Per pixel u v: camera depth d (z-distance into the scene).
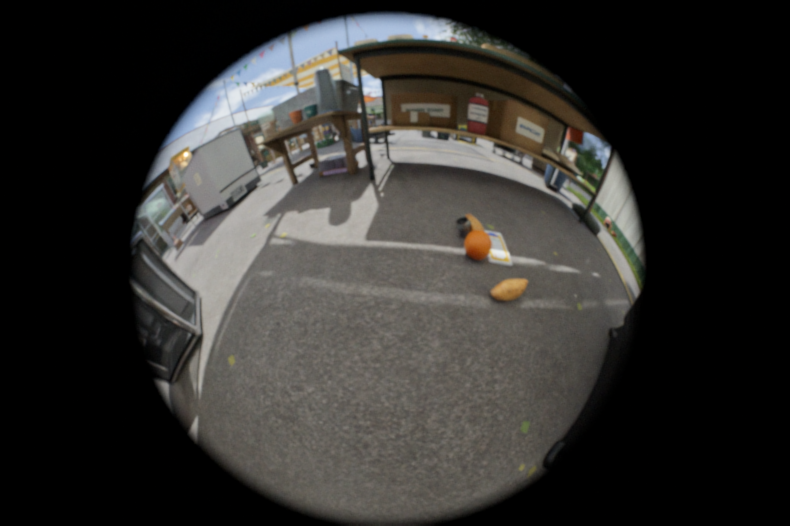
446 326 0.303
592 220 0.445
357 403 0.221
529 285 0.333
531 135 0.391
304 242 0.508
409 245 0.454
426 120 0.577
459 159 1.135
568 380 0.145
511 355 0.238
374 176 0.796
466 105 0.659
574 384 0.128
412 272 0.394
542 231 0.475
